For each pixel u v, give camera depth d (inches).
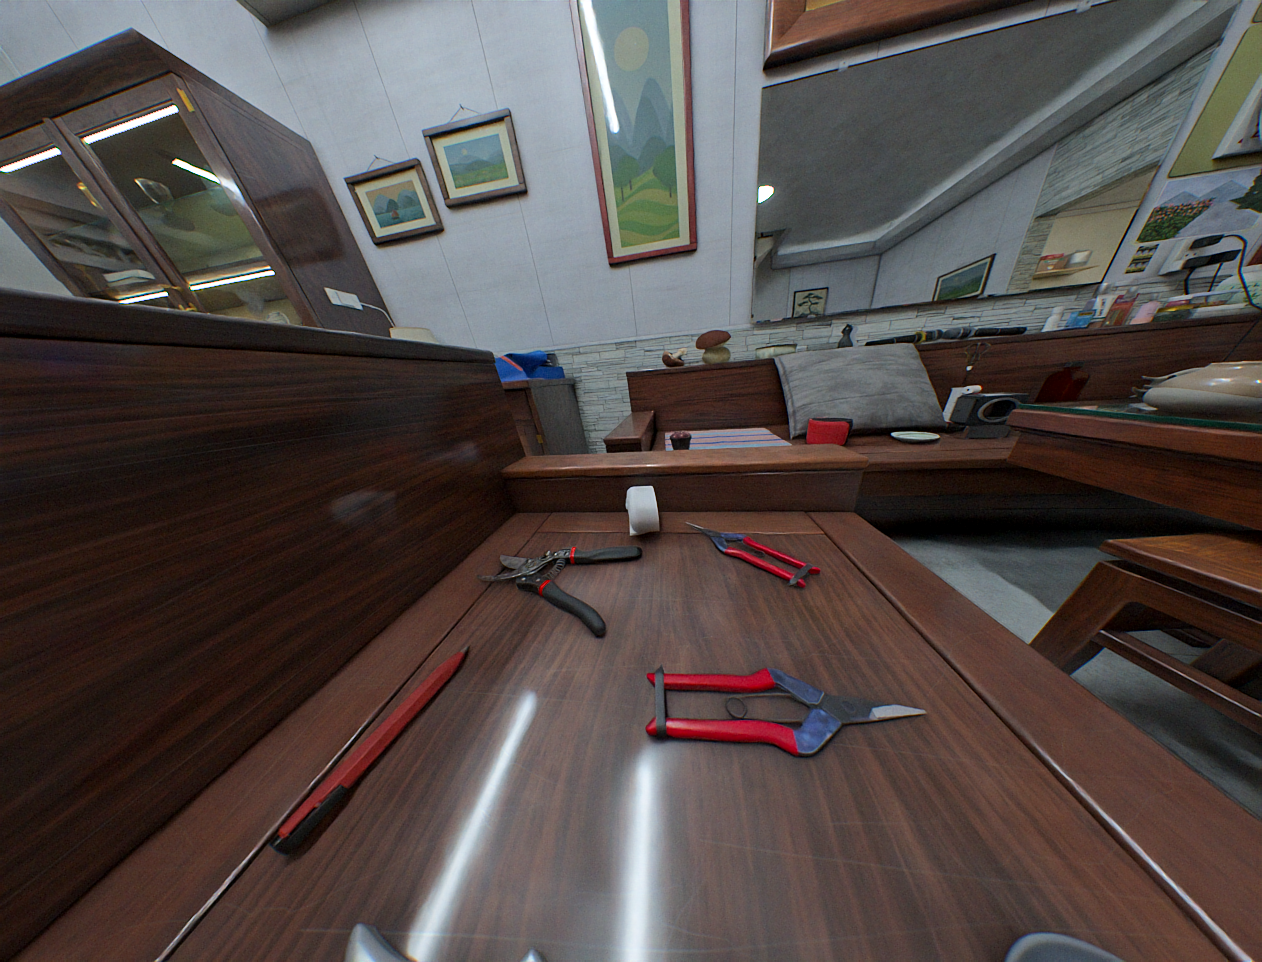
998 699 7.74
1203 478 13.06
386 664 10.36
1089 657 15.30
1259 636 10.38
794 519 17.58
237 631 8.05
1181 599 11.82
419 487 13.95
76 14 40.36
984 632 9.59
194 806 7.04
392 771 7.38
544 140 39.80
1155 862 5.17
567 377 55.09
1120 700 17.21
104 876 6.07
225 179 35.40
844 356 35.16
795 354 38.13
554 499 21.12
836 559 13.74
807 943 4.72
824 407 33.89
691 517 18.93
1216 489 12.76
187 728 7.16
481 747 7.71
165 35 40.11
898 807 6.06
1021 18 30.22
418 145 41.93
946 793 6.19
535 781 6.95
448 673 9.49
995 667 8.52
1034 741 6.88
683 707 8.22
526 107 38.51
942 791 6.22
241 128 36.25
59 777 5.69
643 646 10.18
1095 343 35.33
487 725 8.20
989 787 6.22
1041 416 18.21
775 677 8.52
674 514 19.54
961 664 8.69
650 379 44.85
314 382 10.13
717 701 8.29
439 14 35.70
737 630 10.48
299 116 42.26
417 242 47.87
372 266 50.61
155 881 5.95
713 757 7.10
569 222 43.75
